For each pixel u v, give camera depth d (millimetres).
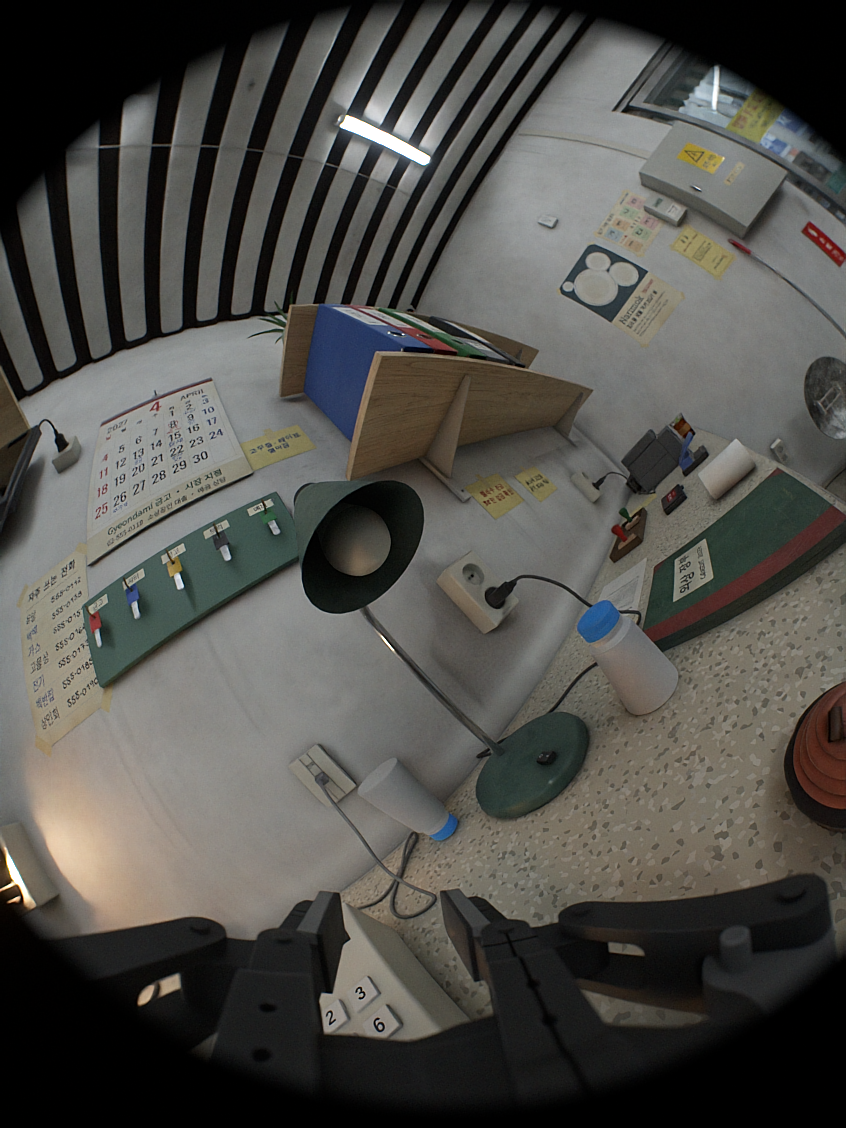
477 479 668
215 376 511
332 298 1068
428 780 288
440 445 572
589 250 705
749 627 133
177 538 298
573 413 1084
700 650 176
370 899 125
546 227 719
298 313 378
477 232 931
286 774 224
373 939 52
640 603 356
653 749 139
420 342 359
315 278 873
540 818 157
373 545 212
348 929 58
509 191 610
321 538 216
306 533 178
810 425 409
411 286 1310
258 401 523
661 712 164
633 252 577
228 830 140
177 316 492
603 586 562
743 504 216
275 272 687
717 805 57
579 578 630
